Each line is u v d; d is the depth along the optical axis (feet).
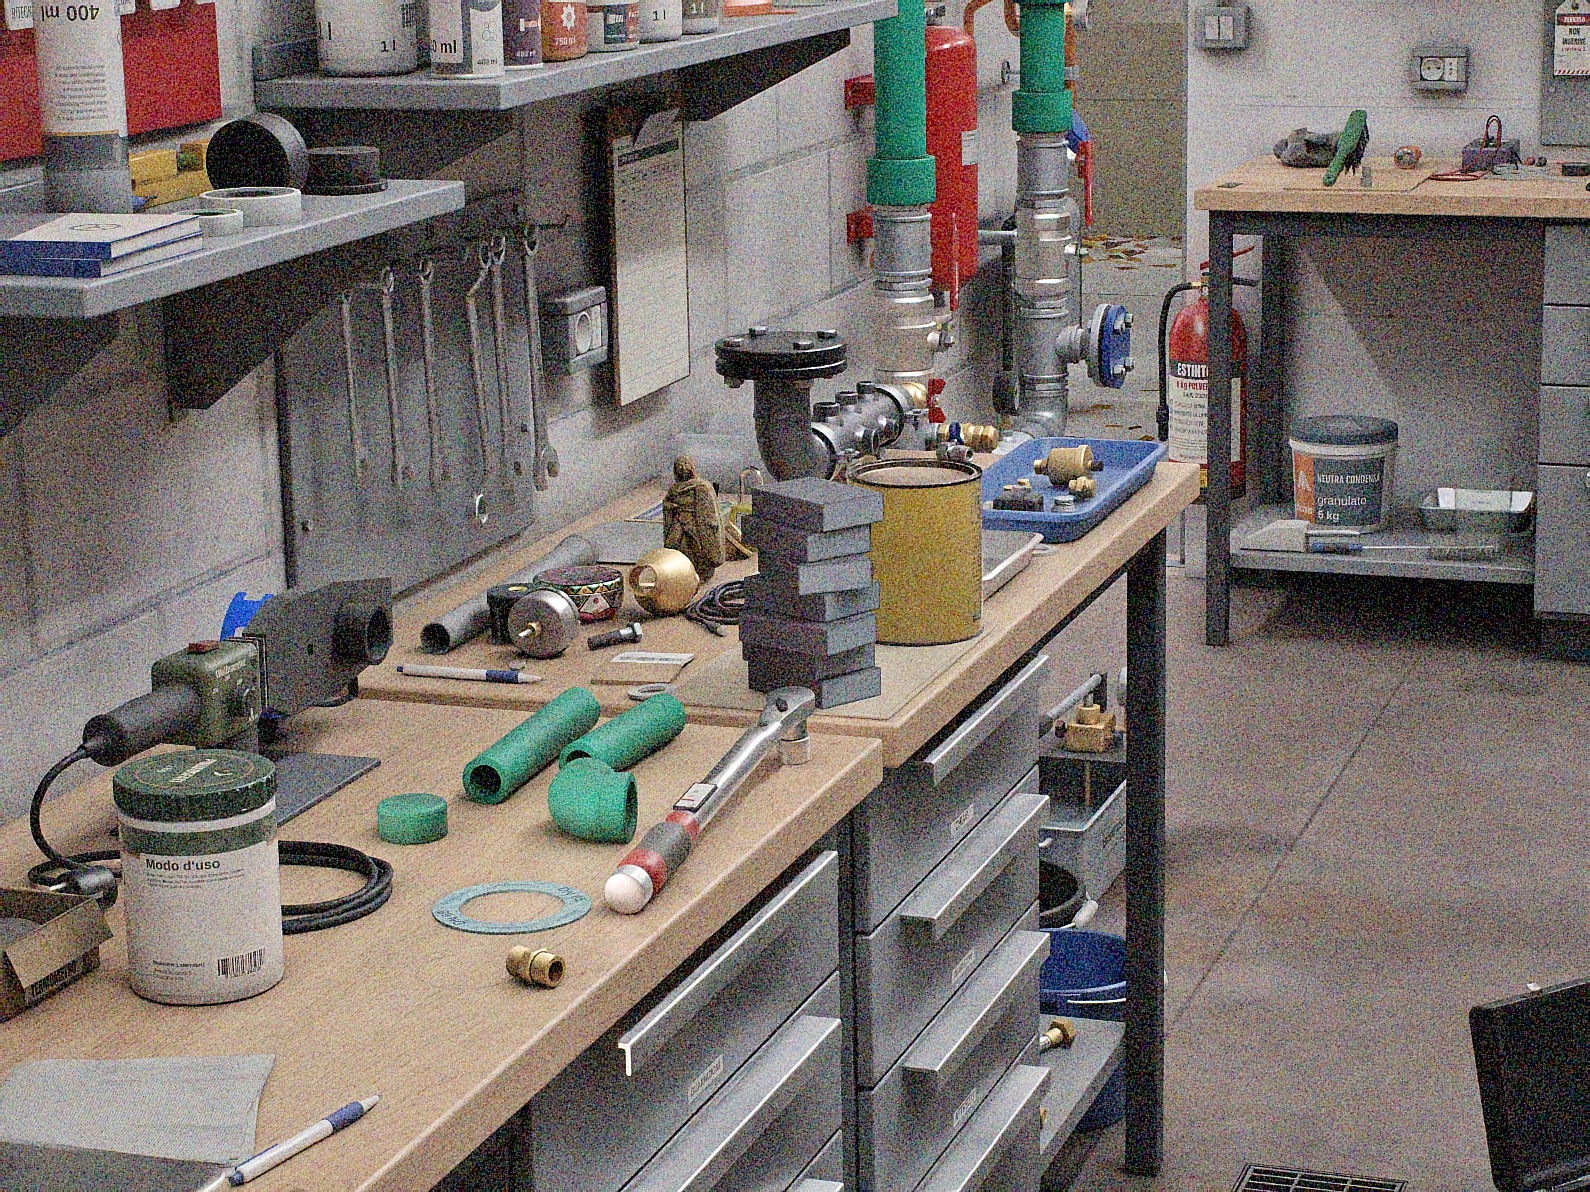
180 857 7.457
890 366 14.000
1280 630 22.318
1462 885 17.179
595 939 7.927
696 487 11.304
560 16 10.340
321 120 10.232
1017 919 11.516
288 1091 7.045
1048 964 14.668
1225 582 21.848
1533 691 20.726
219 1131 6.796
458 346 11.303
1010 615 10.883
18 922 7.751
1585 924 16.565
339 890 8.319
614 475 12.762
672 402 13.282
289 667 9.174
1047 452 13.144
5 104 8.657
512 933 7.972
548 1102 7.697
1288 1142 14.050
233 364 9.547
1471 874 17.346
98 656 9.320
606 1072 8.020
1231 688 20.941
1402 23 22.504
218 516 9.910
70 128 8.331
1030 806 11.210
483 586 11.431
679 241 12.965
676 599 10.908
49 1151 6.480
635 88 12.693
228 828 7.470
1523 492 22.767
